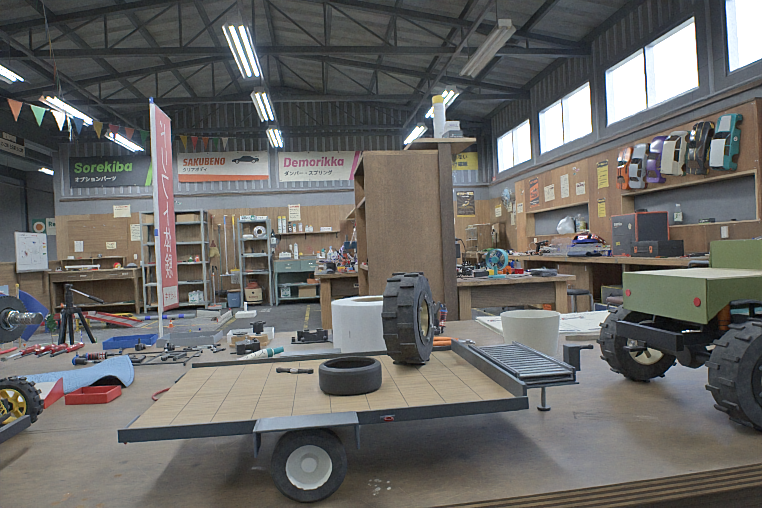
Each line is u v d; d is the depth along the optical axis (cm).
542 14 546.8
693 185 447.6
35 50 523.5
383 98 752.0
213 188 924.4
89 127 895.6
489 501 38.0
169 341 110.3
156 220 347.8
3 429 48.1
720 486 40.5
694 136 414.6
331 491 38.6
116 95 808.5
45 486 42.9
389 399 45.9
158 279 347.4
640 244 428.1
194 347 107.2
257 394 49.4
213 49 547.0
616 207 545.1
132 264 882.5
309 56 737.2
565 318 123.5
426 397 46.0
